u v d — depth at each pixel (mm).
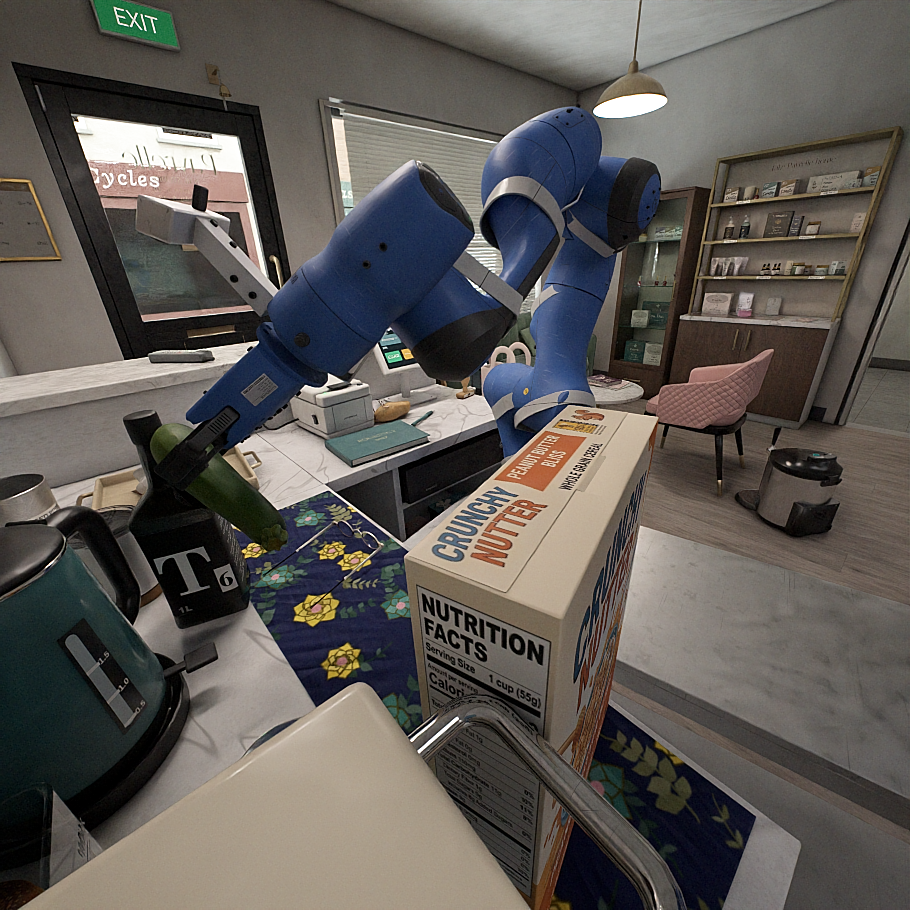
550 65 3366
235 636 511
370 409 1116
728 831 320
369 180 2923
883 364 4666
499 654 152
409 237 313
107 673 347
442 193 315
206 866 113
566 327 704
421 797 125
